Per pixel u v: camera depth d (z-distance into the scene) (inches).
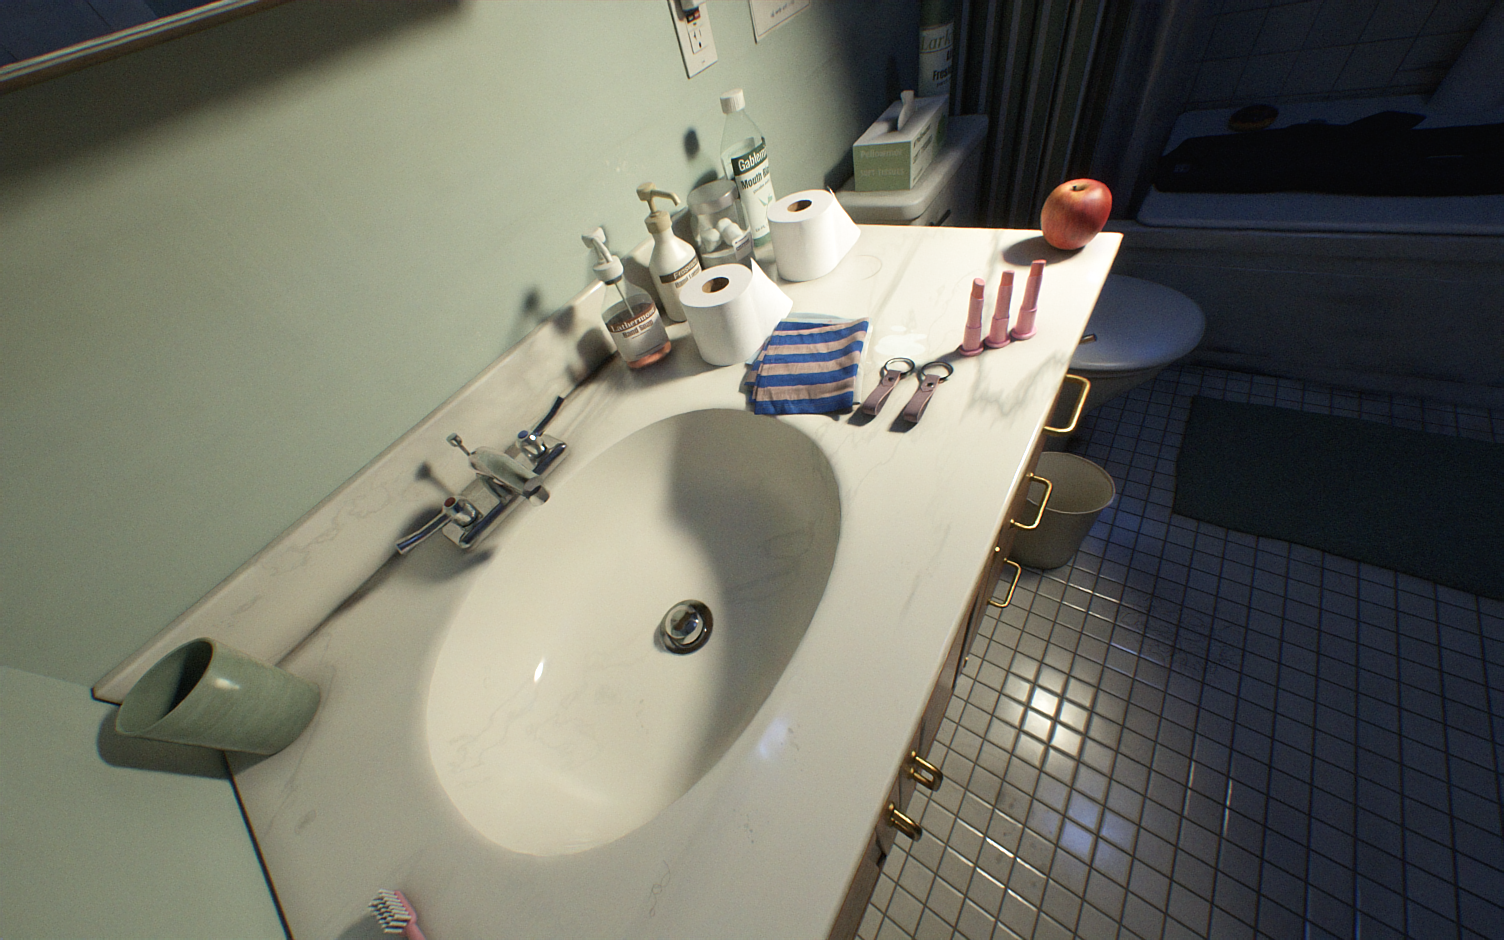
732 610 21.31
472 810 14.21
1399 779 31.96
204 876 12.84
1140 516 47.17
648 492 24.40
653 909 11.22
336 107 16.28
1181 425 52.21
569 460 22.38
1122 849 33.17
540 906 11.81
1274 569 41.43
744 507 24.00
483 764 16.51
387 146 17.62
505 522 20.82
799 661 13.97
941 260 24.96
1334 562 40.64
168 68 13.43
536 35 20.36
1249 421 49.80
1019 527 27.84
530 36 20.20
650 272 26.05
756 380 21.84
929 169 38.63
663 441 23.50
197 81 13.88
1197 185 49.50
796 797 11.89
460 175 19.70
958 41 43.72
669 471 24.38
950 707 41.07
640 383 24.86
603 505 23.36
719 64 28.35
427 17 17.43
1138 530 46.38
